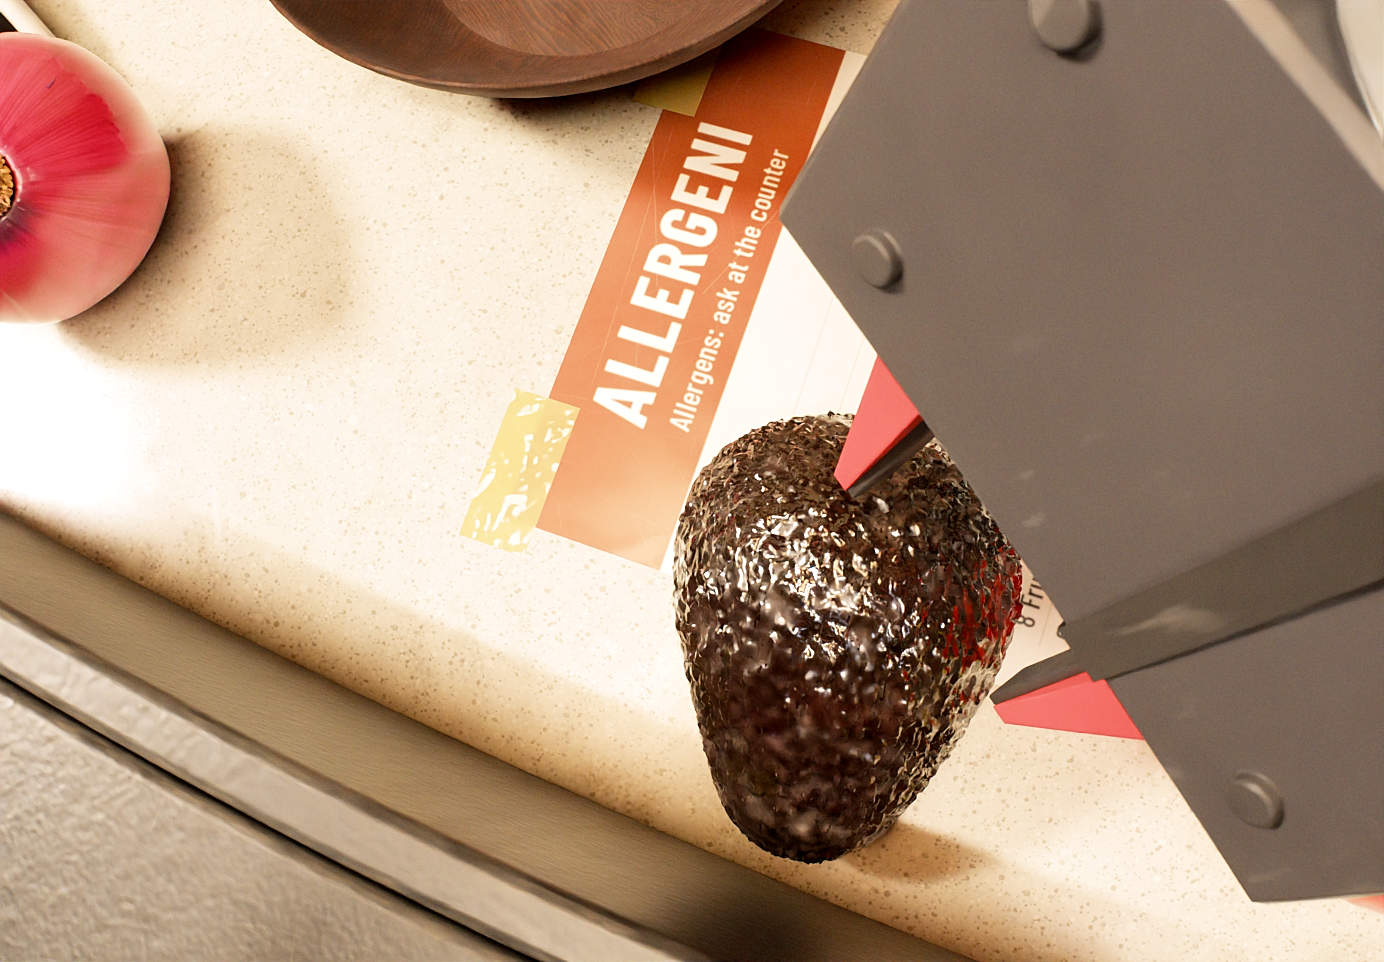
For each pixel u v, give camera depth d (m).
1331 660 0.092
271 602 0.281
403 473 0.285
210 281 0.303
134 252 0.283
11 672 0.179
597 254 0.293
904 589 0.194
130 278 0.306
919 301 0.117
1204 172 0.081
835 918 0.232
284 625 0.279
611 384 0.284
